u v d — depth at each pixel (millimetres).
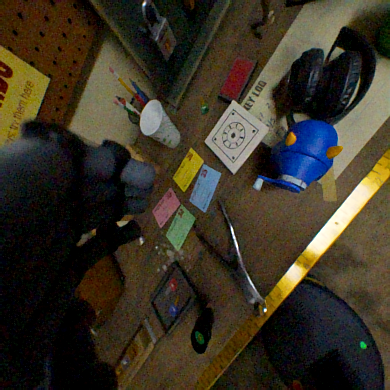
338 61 211
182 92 409
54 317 54
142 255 434
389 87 229
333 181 248
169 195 409
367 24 251
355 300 822
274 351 767
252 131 301
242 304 293
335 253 883
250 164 317
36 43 245
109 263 475
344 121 250
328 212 247
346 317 658
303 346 715
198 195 366
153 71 366
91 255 78
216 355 306
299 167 189
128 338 424
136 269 440
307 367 700
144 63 341
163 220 409
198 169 374
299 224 264
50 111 301
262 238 290
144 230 442
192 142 395
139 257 439
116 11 261
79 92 334
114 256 489
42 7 232
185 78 410
